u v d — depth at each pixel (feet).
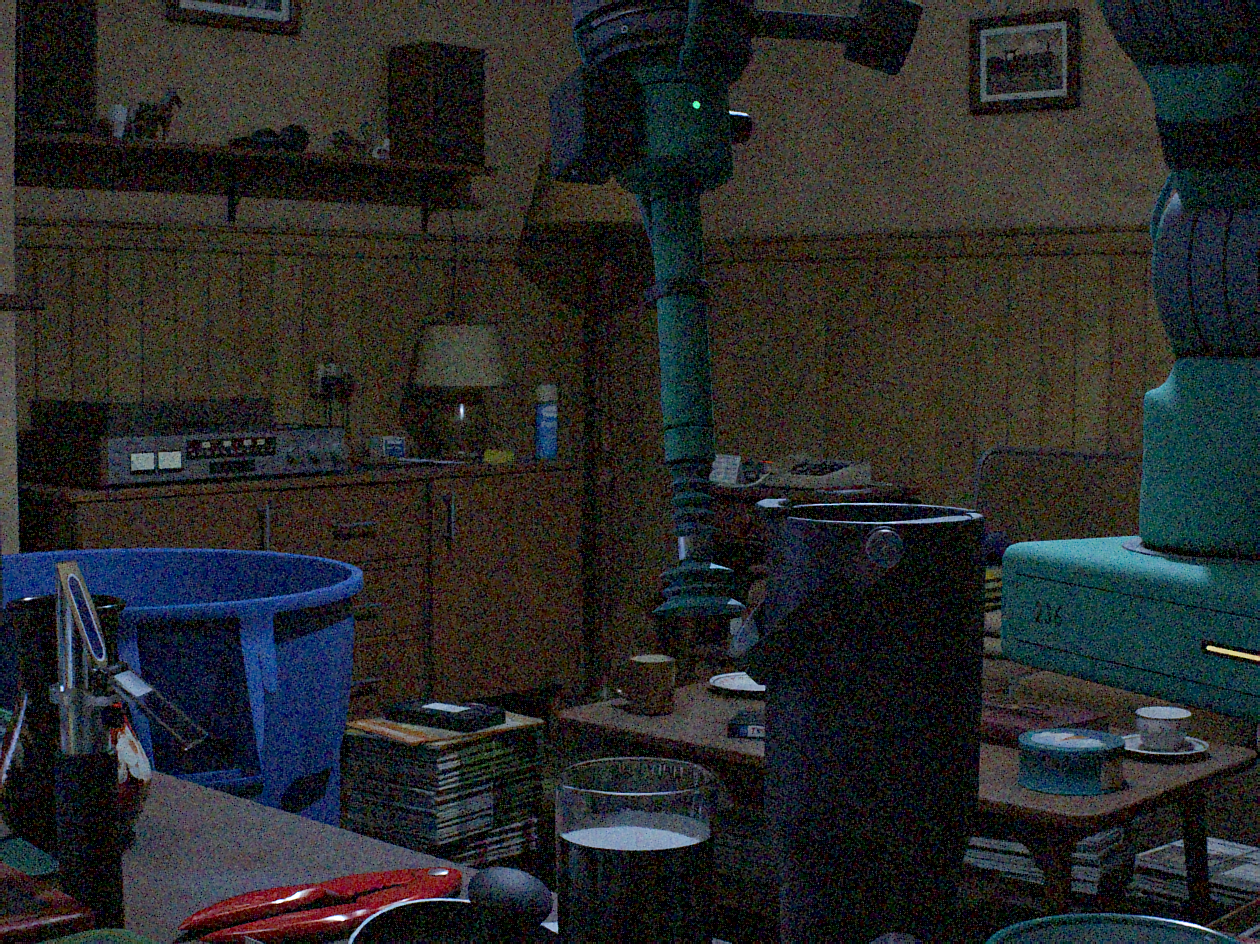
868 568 2.430
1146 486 3.815
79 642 2.887
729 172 2.266
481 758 10.306
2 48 12.692
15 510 13.024
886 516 2.734
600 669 17.648
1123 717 11.673
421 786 10.126
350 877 3.357
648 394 18.398
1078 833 8.610
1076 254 15.045
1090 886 10.795
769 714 2.586
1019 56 15.294
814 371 16.978
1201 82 3.501
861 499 15.484
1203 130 3.526
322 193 16.205
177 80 15.058
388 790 10.258
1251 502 3.594
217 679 7.091
